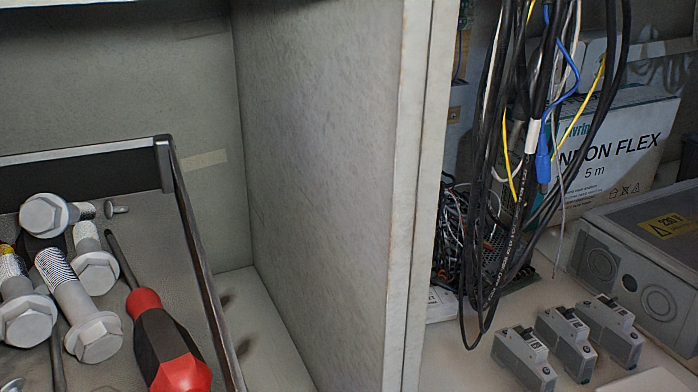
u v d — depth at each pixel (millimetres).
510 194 909
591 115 846
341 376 543
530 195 376
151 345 334
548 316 681
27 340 343
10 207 505
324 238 506
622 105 877
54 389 342
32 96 612
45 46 595
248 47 611
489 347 699
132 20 617
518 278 790
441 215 699
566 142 852
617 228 746
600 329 688
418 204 375
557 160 374
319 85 440
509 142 362
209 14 646
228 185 757
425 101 339
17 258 400
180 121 690
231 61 681
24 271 388
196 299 411
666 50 967
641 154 934
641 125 899
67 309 360
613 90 367
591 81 891
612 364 679
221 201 764
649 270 704
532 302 771
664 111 905
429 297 734
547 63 319
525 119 350
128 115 661
